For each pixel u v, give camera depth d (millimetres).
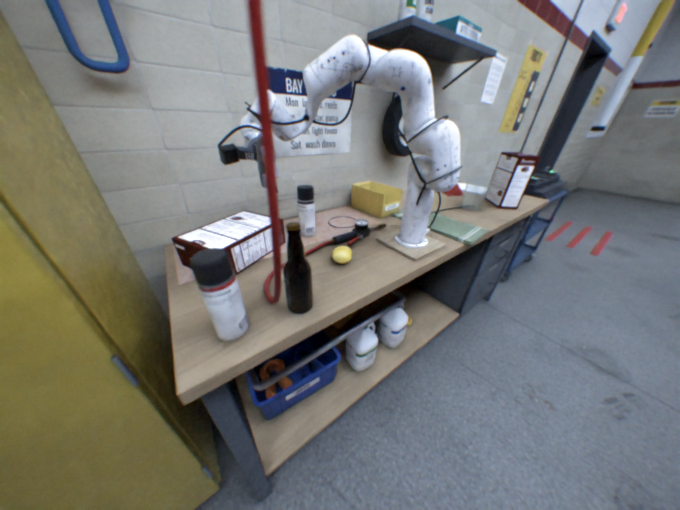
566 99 3139
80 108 589
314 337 1259
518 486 933
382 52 616
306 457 996
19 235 312
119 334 483
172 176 760
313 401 1026
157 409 553
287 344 499
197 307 558
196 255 400
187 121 724
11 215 310
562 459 1012
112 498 582
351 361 1148
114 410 486
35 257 327
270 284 642
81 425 459
